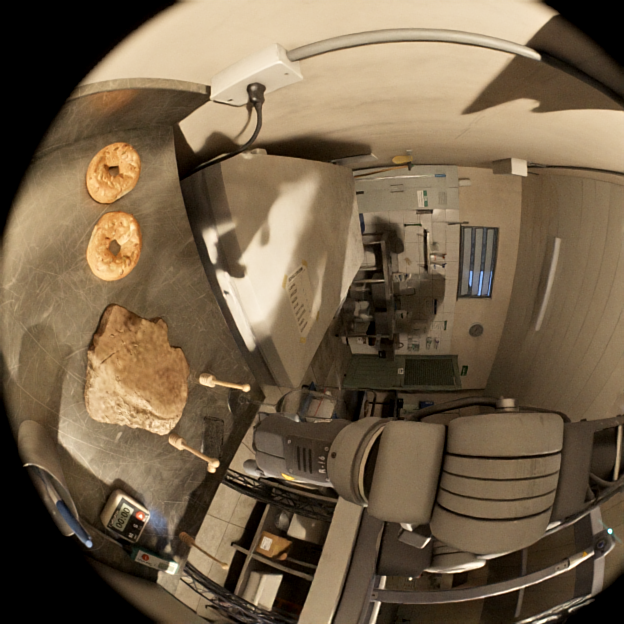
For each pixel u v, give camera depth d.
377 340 4.270
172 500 0.197
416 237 3.104
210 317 0.353
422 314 3.790
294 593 1.376
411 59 0.189
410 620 1.111
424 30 0.098
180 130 0.252
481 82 0.229
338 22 0.092
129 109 0.075
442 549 0.239
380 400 5.310
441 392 4.790
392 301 3.436
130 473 0.145
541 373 2.200
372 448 0.126
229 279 0.470
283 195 0.554
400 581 1.899
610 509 0.428
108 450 0.125
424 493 0.096
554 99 0.180
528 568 0.891
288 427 0.158
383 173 2.309
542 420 0.074
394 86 0.304
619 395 0.839
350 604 0.145
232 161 0.345
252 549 0.952
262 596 0.701
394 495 0.098
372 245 3.302
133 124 0.110
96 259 0.125
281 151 0.789
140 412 0.178
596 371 1.184
